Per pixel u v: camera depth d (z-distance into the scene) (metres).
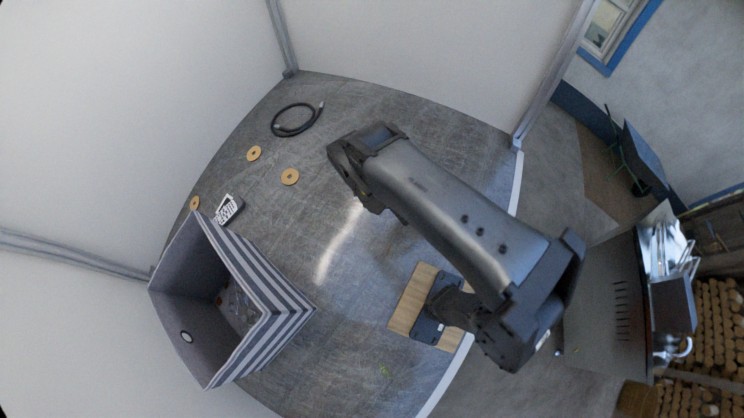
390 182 0.196
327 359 0.467
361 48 0.689
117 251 0.343
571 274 0.126
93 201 0.230
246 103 0.773
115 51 0.148
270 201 0.642
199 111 0.568
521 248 0.123
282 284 0.464
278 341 0.391
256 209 0.633
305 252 0.580
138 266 0.448
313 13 0.584
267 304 0.298
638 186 1.196
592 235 1.256
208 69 0.506
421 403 0.406
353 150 0.241
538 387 0.844
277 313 0.301
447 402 0.912
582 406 0.625
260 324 0.266
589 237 1.253
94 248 0.241
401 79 0.757
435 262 0.561
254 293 0.292
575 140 1.657
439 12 0.444
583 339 0.677
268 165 0.693
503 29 0.393
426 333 0.472
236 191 0.661
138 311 0.317
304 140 0.726
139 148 0.373
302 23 0.641
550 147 1.603
